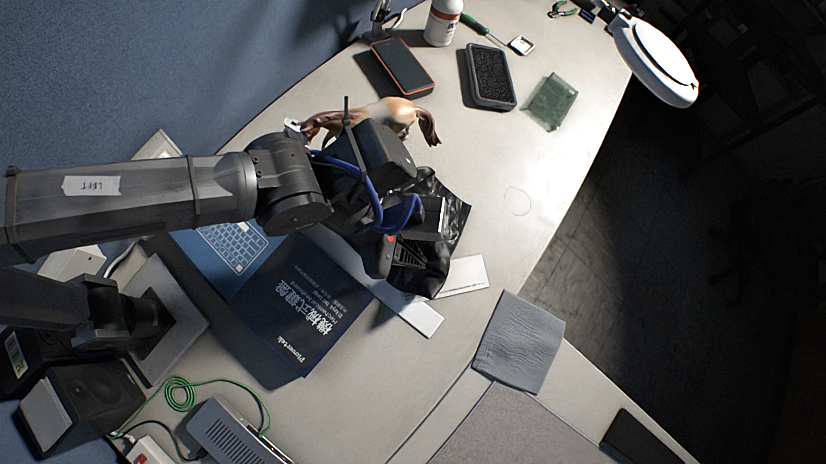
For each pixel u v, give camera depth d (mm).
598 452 469
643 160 1634
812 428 982
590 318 1322
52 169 123
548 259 1366
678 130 1524
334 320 442
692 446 1201
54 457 263
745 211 1550
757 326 1489
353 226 335
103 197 142
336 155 285
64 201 123
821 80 648
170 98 380
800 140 1309
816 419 988
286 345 424
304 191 236
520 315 523
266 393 443
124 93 303
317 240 513
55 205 119
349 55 621
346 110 258
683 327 1384
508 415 475
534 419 477
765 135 1529
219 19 351
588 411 492
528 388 490
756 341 1455
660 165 1656
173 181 179
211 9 327
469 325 510
